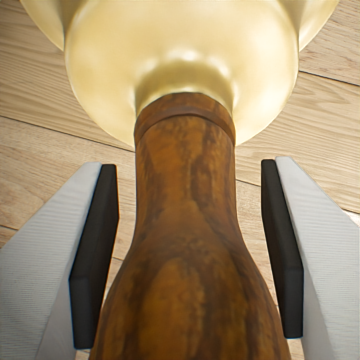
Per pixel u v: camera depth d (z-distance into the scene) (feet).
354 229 0.297
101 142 4.514
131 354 0.303
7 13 4.401
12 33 4.430
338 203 4.309
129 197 4.579
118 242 4.684
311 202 0.322
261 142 4.301
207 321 0.310
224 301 0.321
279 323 0.339
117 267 4.735
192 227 0.363
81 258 0.284
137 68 0.480
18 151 4.647
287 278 0.279
